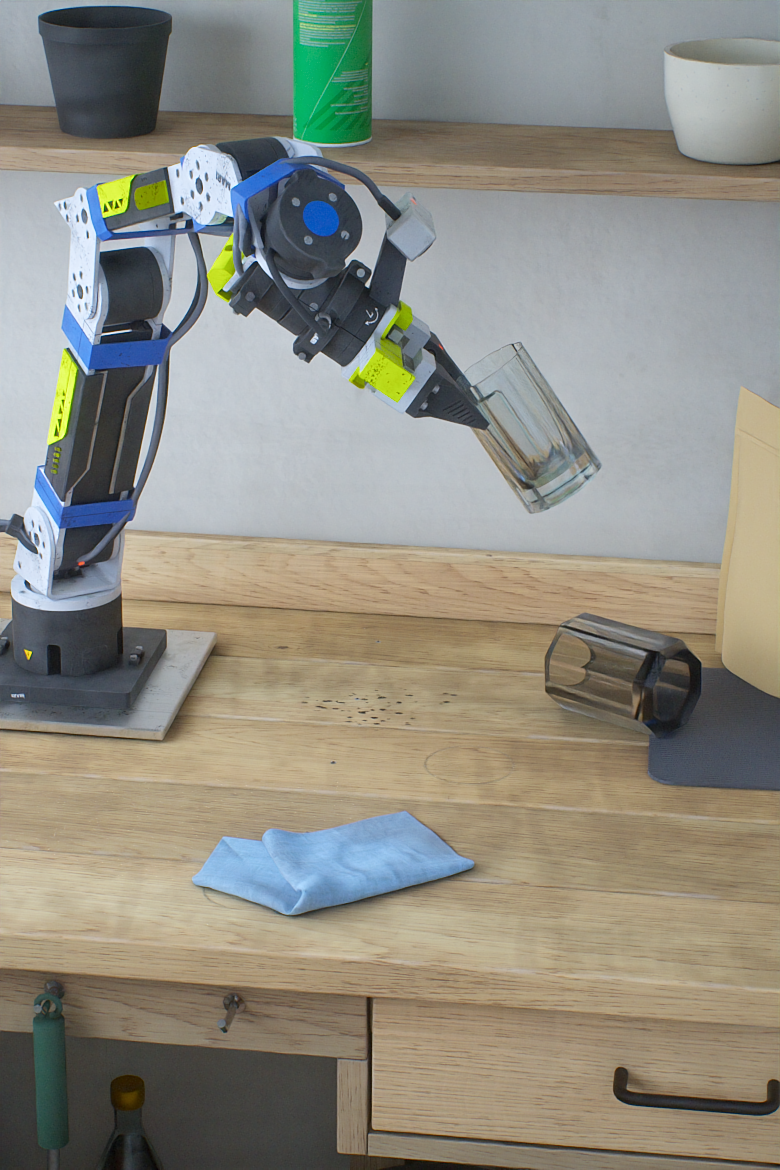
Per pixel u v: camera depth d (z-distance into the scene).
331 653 2.461
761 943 1.973
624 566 2.497
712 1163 2.019
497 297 2.446
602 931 1.987
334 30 2.254
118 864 2.076
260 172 1.868
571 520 2.511
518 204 2.414
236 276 1.909
